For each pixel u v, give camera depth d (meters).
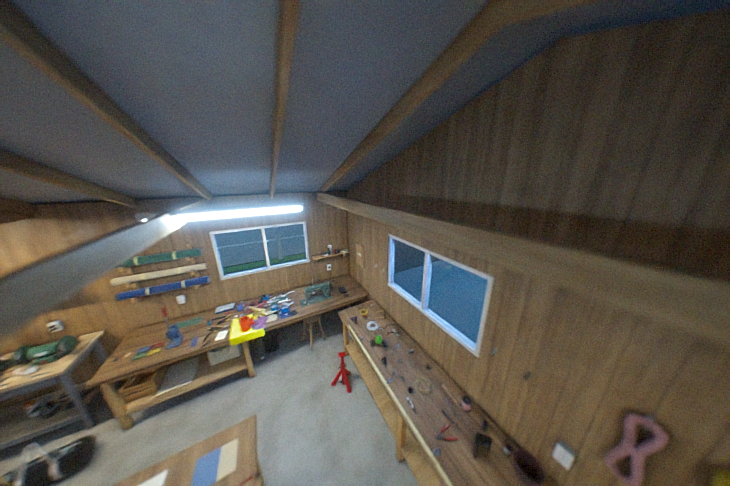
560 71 1.019
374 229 2.973
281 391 2.659
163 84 0.946
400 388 1.910
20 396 2.365
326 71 1.018
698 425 0.817
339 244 3.918
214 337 2.554
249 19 0.735
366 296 3.447
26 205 2.029
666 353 0.860
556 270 0.700
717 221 0.723
